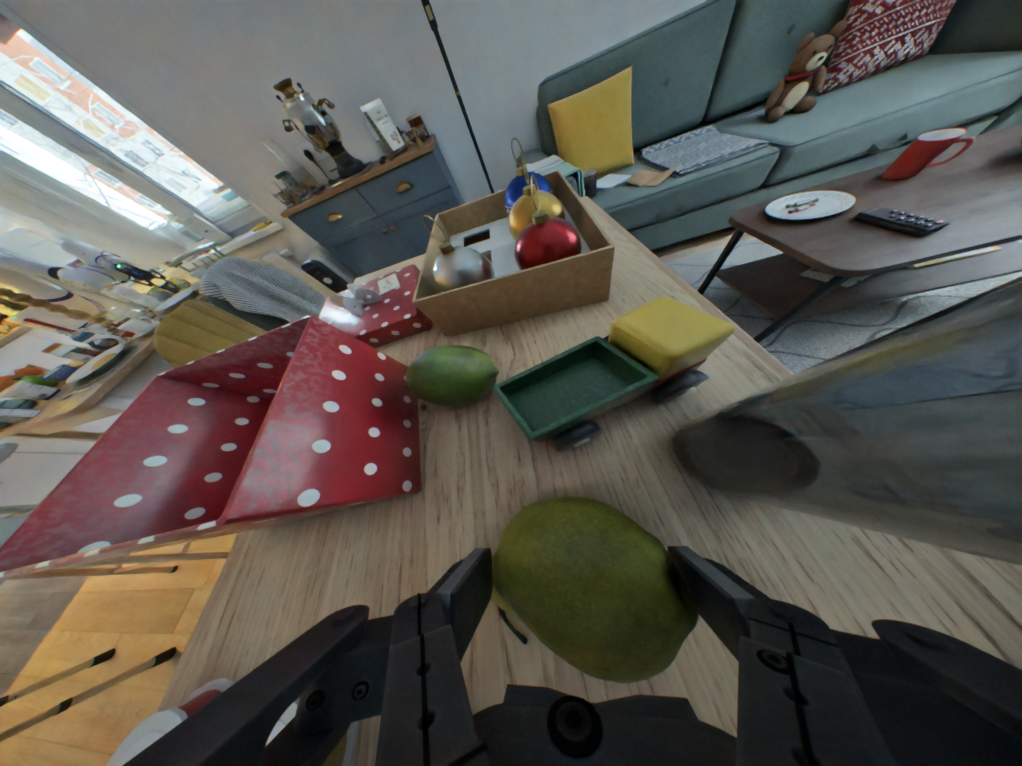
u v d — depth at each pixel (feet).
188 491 0.499
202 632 0.490
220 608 0.507
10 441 5.292
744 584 0.217
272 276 3.907
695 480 0.392
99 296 6.635
